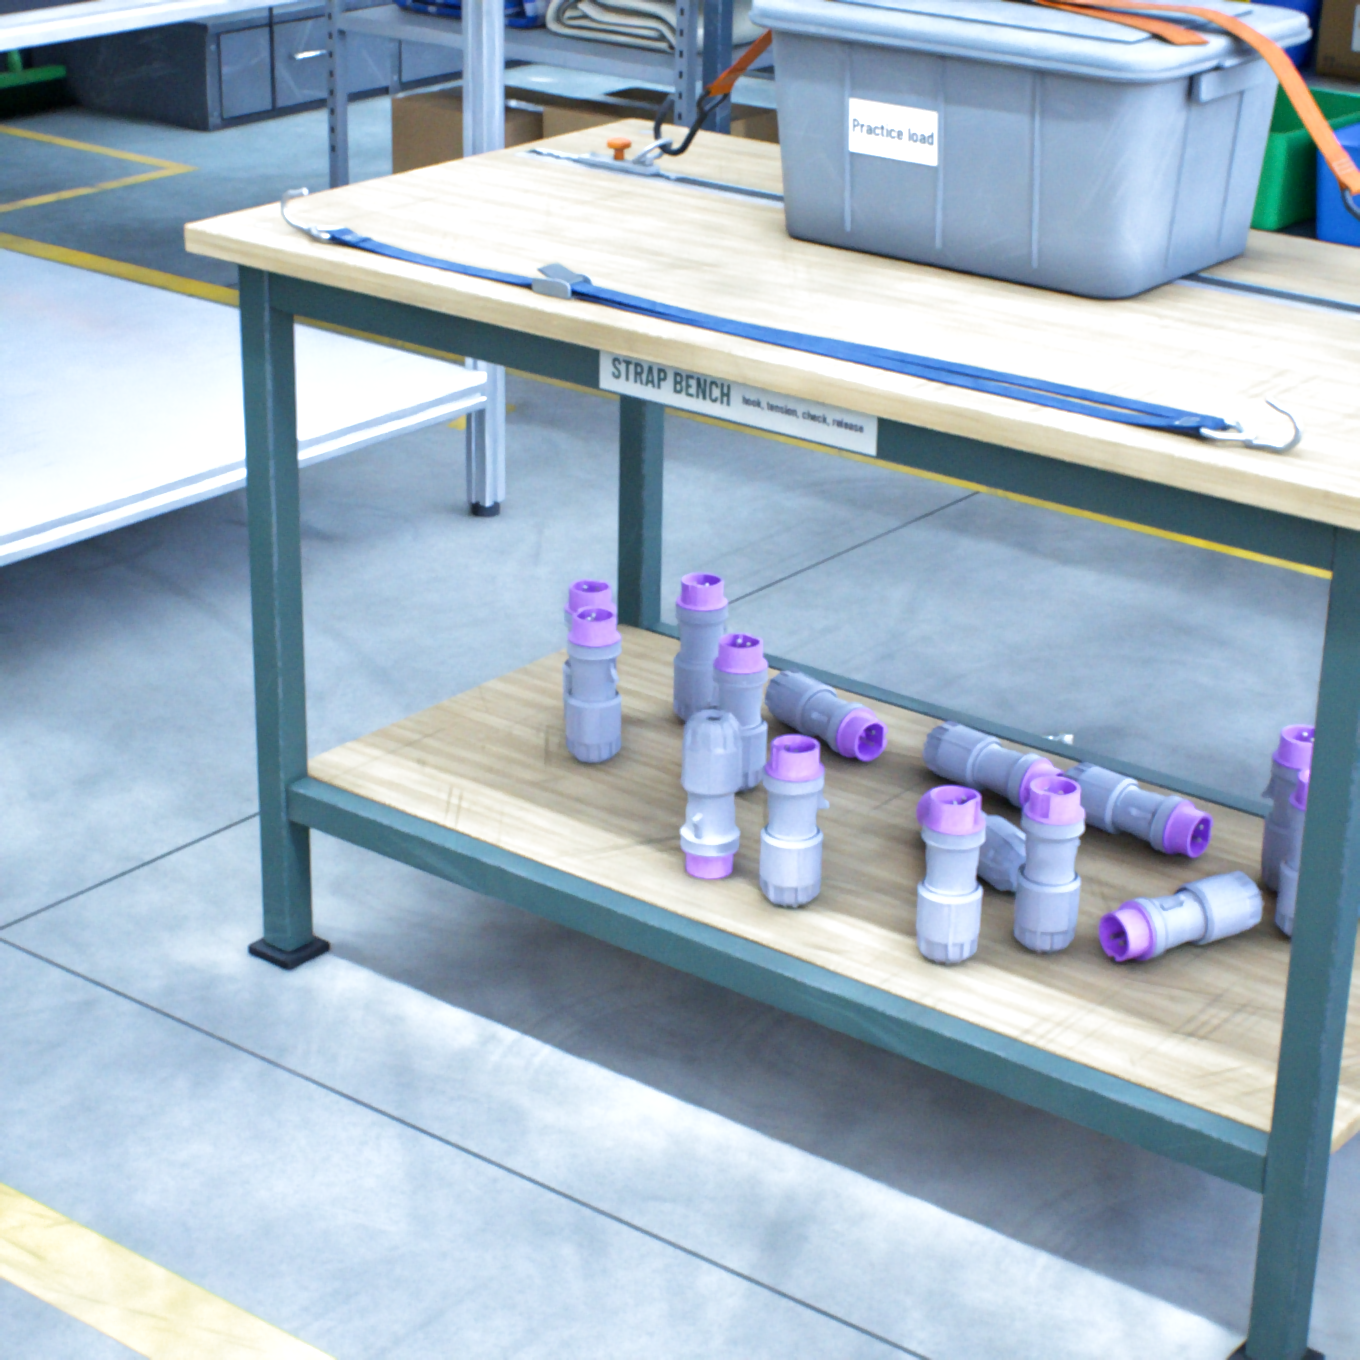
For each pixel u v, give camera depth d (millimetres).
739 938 2765
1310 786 2291
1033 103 2621
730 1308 2570
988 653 4018
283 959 3132
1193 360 2483
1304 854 2312
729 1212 2712
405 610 4129
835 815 3024
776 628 4091
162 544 4364
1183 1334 2546
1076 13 2699
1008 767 3032
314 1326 2534
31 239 6063
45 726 3727
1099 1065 2556
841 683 3356
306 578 4241
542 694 3309
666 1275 2615
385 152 6900
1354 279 2748
